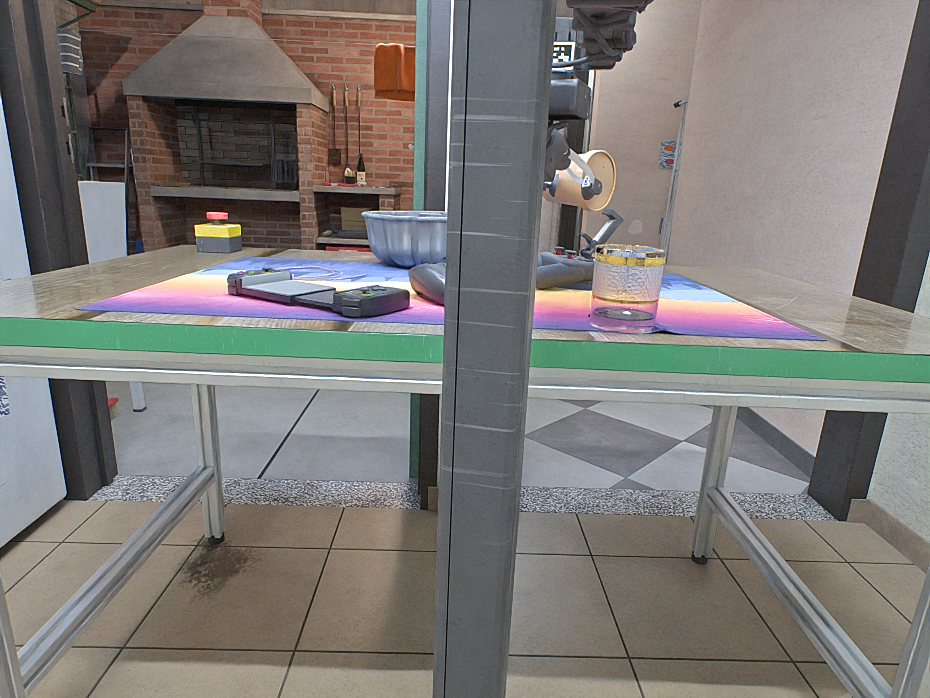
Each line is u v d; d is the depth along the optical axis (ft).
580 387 2.110
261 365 2.094
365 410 7.755
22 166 4.561
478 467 0.888
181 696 3.402
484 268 0.806
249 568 4.534
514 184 0.769
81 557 4.585
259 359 2.087
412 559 4.722
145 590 4.250
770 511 5.674
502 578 0.934
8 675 2.582
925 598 2.446
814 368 2.043
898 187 4.943
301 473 6.027
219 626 3.940
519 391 0.851
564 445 6.945
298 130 15.852
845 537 5.289
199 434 4.534
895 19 5.398
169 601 4.152
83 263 5.200
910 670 2.529
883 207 5.107
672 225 10.711
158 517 3.937
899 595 4.539
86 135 17.524
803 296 3.134
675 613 4.239
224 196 16.295
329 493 5.665
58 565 4.482
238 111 17.548
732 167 8.465
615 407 8.238
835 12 6.264
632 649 3.889
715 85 9.123
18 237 4.498
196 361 2.092
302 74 16.740
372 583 4.421
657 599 4.377
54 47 4.741
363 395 8.296
